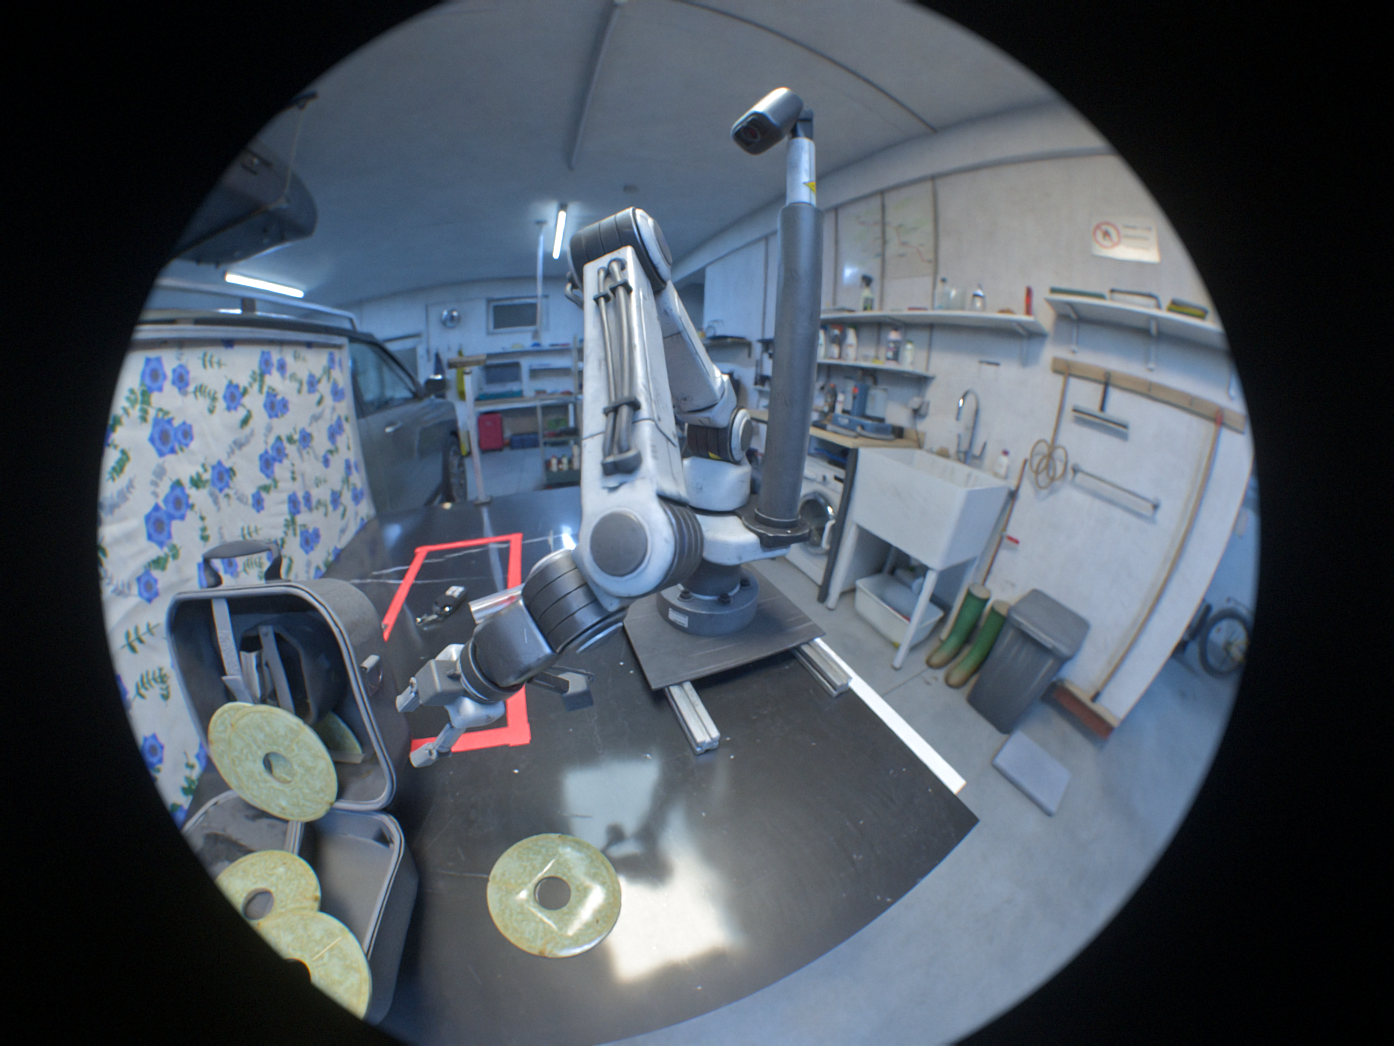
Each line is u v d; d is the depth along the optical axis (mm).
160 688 138
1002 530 1280
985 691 1079
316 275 2179
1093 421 814
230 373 317
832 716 437
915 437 1708
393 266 2798
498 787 324
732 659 495
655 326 207
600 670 513
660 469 165
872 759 367
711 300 3632
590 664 523
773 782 353
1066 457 930
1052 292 718
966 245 1096
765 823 307
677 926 208
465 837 260
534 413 5449
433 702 179
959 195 995
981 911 442
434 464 2084
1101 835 441
